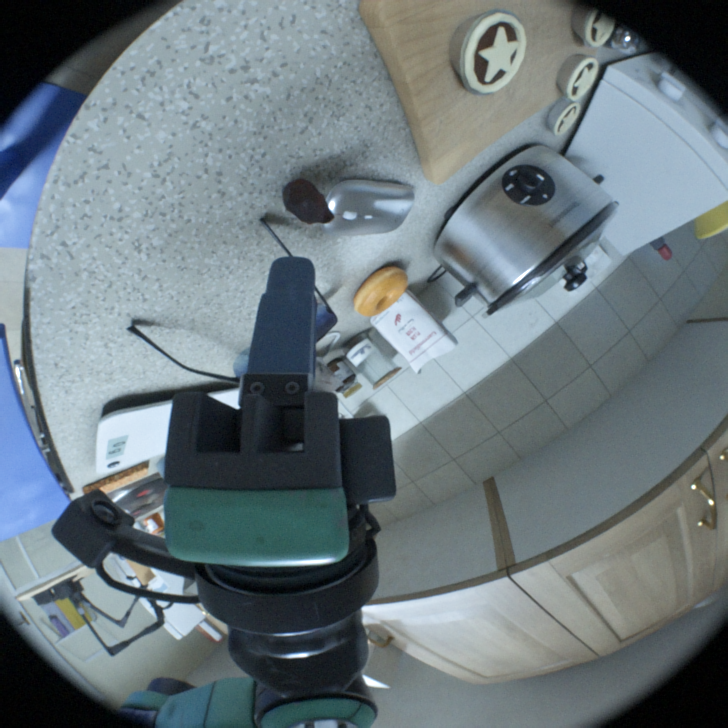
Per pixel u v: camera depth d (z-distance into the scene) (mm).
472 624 292
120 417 159
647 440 261
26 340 61
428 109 99
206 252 127
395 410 630
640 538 188
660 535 169
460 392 566
